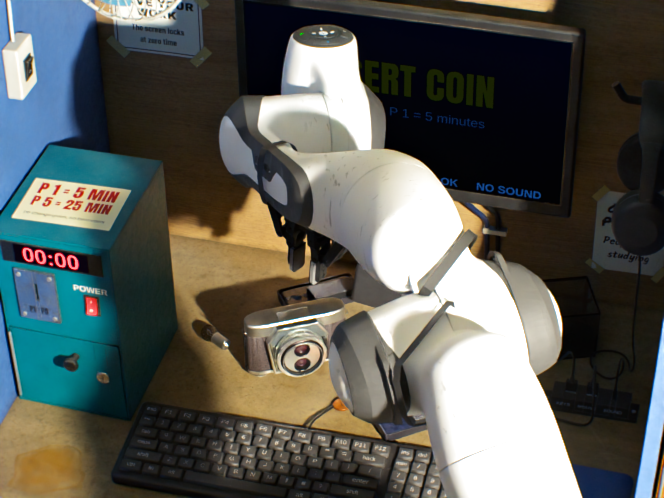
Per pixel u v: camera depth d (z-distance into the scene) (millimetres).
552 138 2042
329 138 1777
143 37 2224
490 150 2078
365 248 1515
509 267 1502
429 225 1488
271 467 2012
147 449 2042
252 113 1766
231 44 2196
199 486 1997
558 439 1376
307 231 2001
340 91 1800
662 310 2267
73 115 2204
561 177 2073
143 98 2290
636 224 1852
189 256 2382
